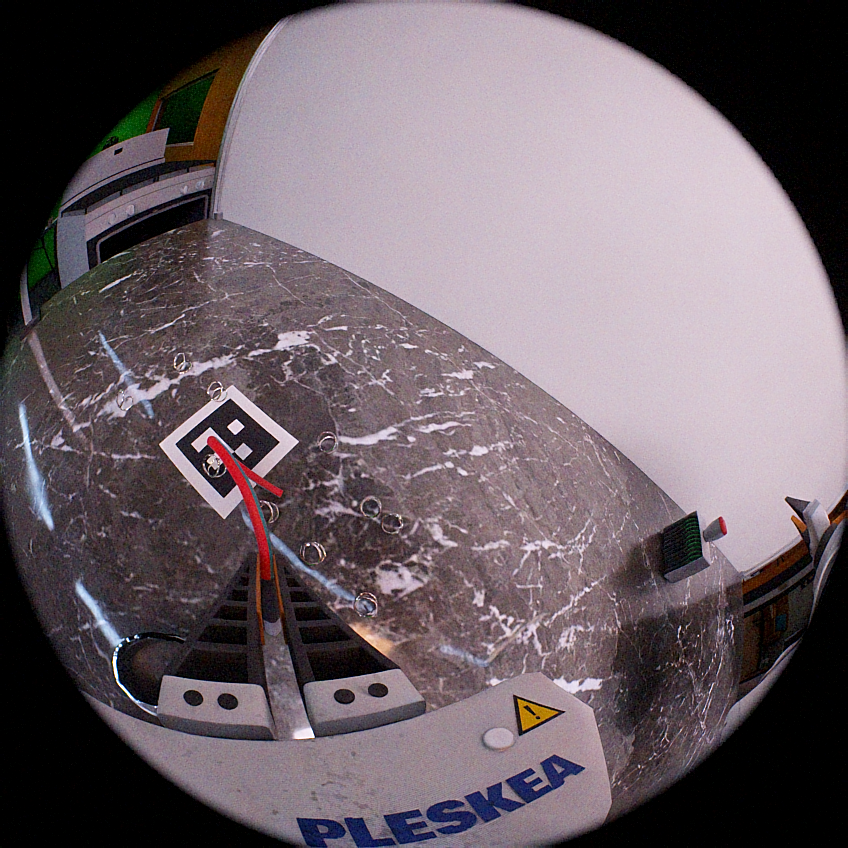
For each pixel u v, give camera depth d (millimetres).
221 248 393
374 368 350
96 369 182
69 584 78
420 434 318
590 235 298
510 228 339
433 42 148
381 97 243
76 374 163
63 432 131
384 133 290
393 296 474
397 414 322
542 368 458
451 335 464
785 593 1038
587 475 396
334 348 344
